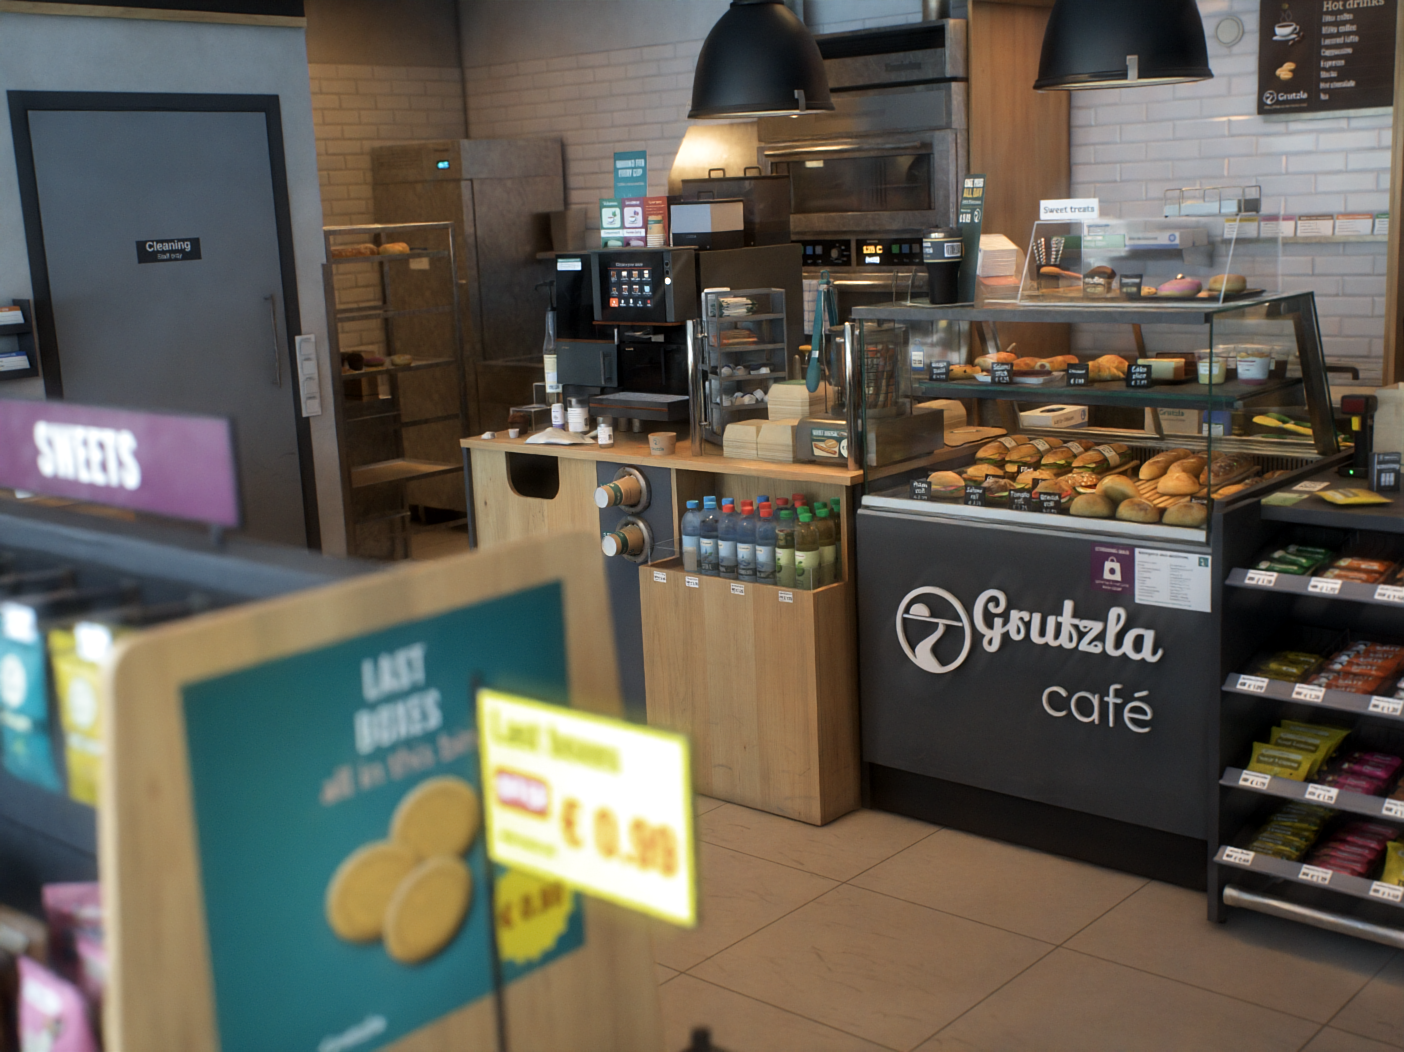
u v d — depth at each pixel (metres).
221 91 5.792
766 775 4.648
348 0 8.574
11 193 5.279
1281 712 3.999
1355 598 3.494
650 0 8.194
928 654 4.378
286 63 5.973
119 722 1.416
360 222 8.751
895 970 3.712
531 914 1.803
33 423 2.009
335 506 6.315
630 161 5.607
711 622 4.681
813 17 7.580
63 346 5.454
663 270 5.048
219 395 5.899
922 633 4.399
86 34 5.413
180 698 1.456
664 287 5.059
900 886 4.149
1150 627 3.958
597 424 5.661
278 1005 1.566
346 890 1.613
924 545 4.344
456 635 1.685
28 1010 1.714
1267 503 3.805
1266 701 3.925
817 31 7.580
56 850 2.115
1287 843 3.808
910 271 6.527
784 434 4.702
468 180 8.298
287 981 1.571
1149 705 3.997
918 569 4.371
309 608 1.549
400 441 7.124
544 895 1.815
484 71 9.051
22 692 1.743
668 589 4.769
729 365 4.979
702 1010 3.573
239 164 5.871
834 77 6.532
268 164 5.957
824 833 4.508
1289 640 3.993
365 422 7.066
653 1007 1.970
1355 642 3.898
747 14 5.005
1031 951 3.774
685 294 5.080
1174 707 3.955
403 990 1.679
